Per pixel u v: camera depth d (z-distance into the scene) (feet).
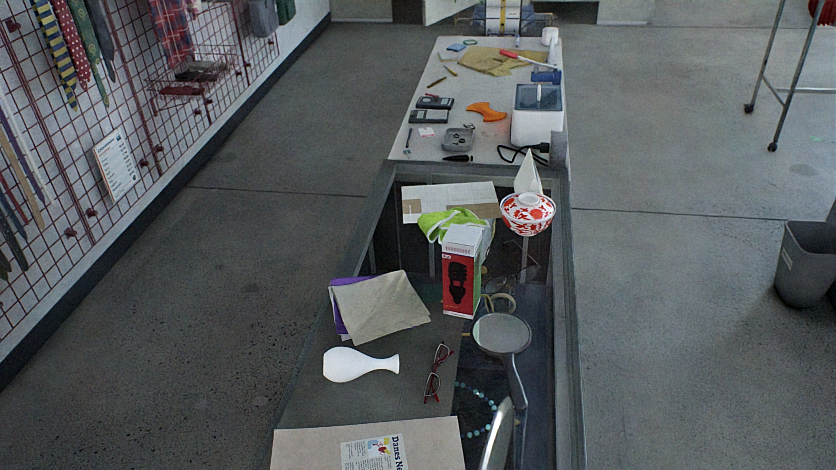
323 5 18.967
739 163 11.567
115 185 9.463
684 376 7.510
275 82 15.650
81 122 8.847
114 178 9.429
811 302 8.307
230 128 13.382
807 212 10.198
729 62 15.646
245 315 8.702
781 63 15.458
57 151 8.423
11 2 7.518
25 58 7.639
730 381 7.420
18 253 7.449
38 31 7.963
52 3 7.636
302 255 9.785
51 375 7.927
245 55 13.897
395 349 3.728
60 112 8.432
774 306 8.433
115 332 8.525
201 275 9.473
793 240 8.037
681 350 7.852
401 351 3.713
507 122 6.627
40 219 7.786
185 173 11.685
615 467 6.552
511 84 7.464
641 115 13.380
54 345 8.366
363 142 12.860
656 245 9.637
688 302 8.564
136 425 7.237
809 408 7.062
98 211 9.329
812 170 11.263
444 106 6.909
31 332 8.155
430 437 3.210
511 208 4.500
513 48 8.482
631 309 8.495
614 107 13.760
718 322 8.228
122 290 9.256
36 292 8.210
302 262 9.638
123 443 7.041
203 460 6.818
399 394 3.449
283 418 3.347
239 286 9.224
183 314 8.770
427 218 4.692
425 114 6.748
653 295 8.708
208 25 12.200
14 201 7.304
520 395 3.367
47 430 7.229
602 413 7.118
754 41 16.801
